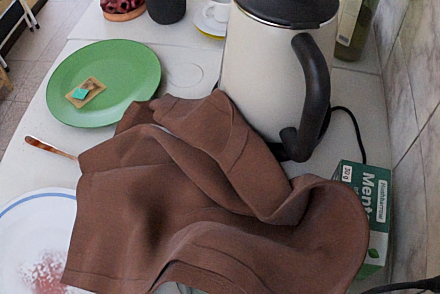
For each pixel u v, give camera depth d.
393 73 0.526
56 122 0.545
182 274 0.319
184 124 0.464
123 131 0.513
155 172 0.447
